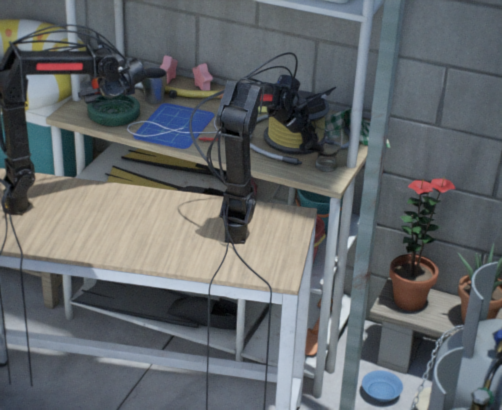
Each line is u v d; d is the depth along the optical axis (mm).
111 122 3189
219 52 3401
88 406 3314
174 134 3167
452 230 3388
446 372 2444
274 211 2932
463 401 2675
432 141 3258
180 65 3486
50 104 3301
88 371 3445
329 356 3438
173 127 3202
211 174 3446
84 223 2852
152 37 3474
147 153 3548
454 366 2448
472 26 3027
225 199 2753
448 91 3155
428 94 3185
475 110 3151
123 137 3146
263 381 3432
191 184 3412
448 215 3367
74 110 3272
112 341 3569
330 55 3249
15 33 3511
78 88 3304
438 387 2319
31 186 2994
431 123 3234
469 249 3401
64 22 3585
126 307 3567
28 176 2818
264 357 3393
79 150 3422
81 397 3346
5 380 3400
